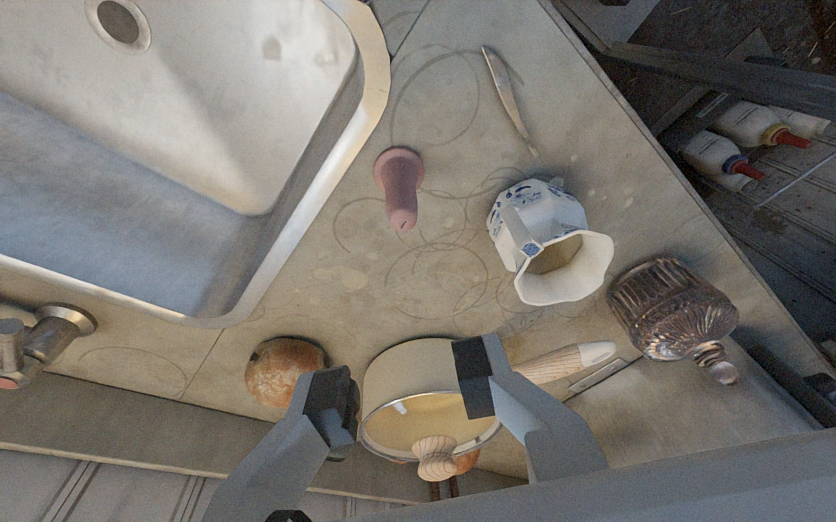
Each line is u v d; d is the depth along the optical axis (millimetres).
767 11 1021
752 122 996
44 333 328
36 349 317
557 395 574
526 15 230
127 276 360
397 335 433
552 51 246
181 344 405
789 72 511
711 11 1007
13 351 276
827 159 895
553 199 261
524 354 487
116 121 427
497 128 277
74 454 381
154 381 445
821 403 395
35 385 397
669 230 365
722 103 1084
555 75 256
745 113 1020
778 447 52
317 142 407
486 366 89
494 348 93
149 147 450
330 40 395
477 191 312
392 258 353
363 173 291
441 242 346
